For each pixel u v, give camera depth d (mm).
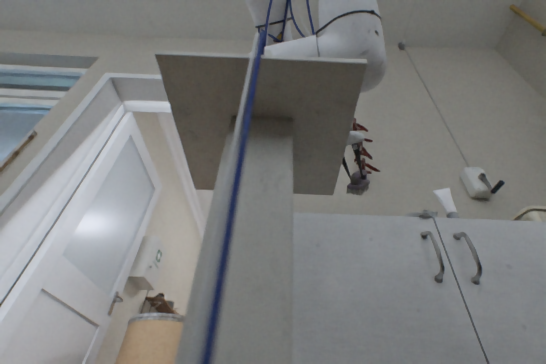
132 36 2405
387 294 732
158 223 3027
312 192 617
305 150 528
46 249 1430
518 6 2170
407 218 884
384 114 1780
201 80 429
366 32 547
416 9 2197
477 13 2208
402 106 1840
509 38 2246
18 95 1979
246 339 261
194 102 458
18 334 1319
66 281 1573
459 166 1502
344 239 833
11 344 1289
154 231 2937
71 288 1615
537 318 704
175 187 3478
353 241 829
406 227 863
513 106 1867
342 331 674
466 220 885
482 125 1732
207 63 409
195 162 560
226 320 271
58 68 2219
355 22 548
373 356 642
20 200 1328
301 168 563
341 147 520
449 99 1905
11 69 2196
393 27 2296
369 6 557
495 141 1638
